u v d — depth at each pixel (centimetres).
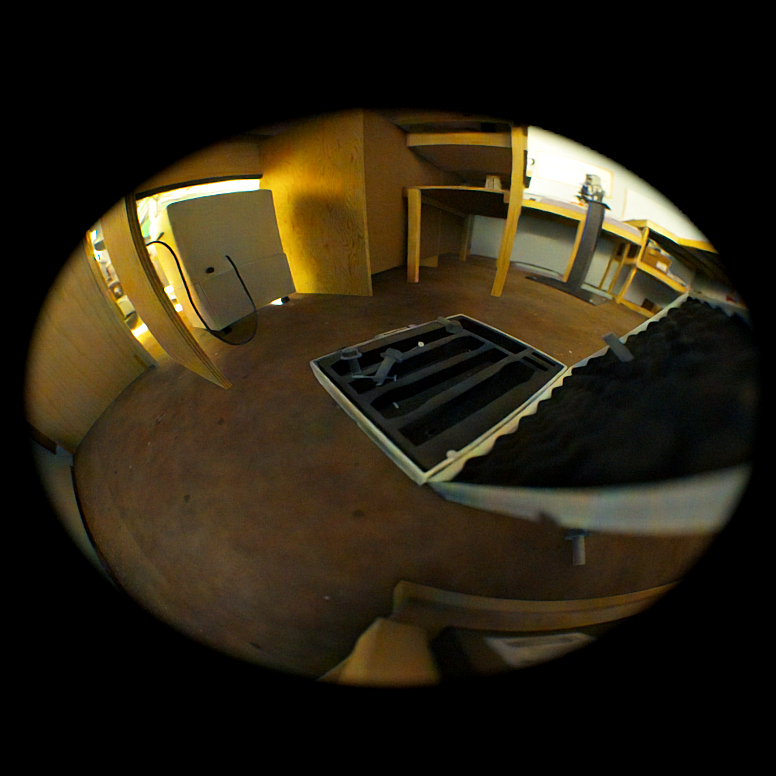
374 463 28.7
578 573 13.4
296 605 12.8
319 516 23.0
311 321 59.4
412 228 63.0
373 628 6.6
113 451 25.1
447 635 5.7
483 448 23.7
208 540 17.9
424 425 31.7
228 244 36.8
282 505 23.7
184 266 31.0
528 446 15.9
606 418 10.7
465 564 18.0
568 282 105.9
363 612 13.0
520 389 31.2
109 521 12.5
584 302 90.3
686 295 9.2
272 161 22.3
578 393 19.7
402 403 35.0
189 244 27.0
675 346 7.9
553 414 18.4
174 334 27.3
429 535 21.3
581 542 15.5
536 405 28.1
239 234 37.0
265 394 38.3
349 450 30.2
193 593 9.6
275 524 21.6
